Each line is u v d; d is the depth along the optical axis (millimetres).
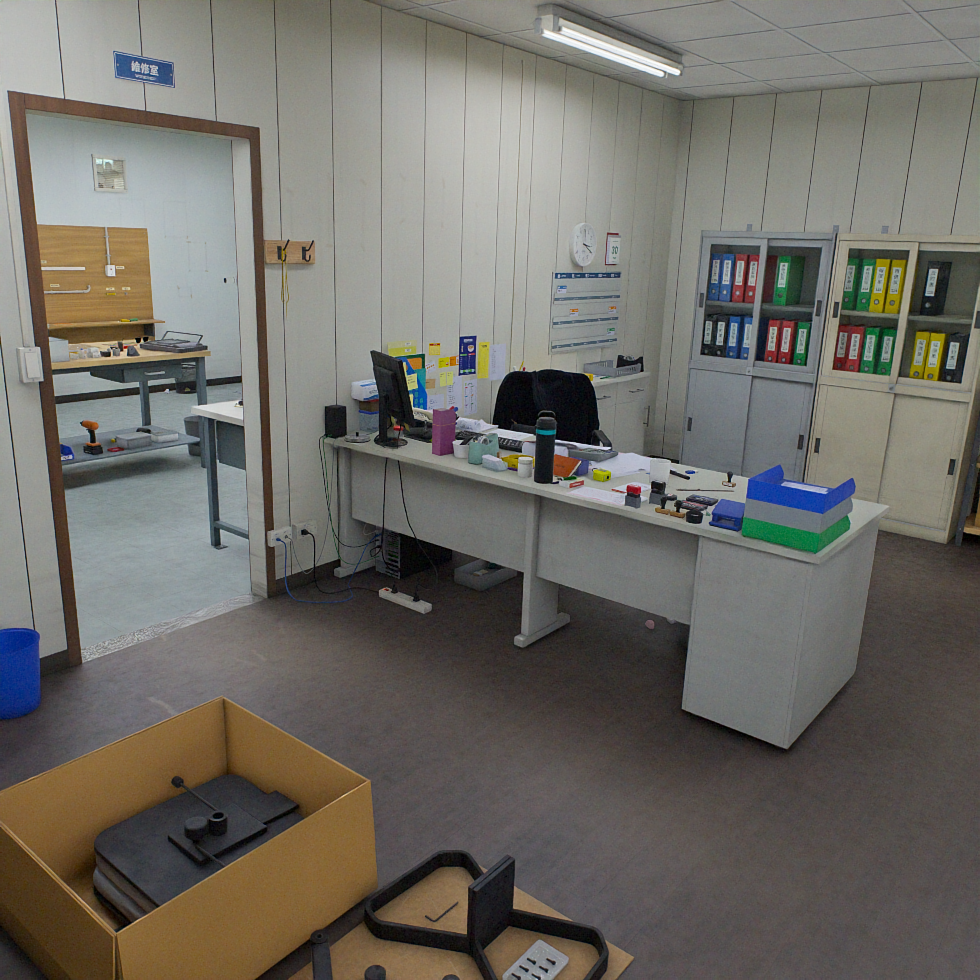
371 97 4040
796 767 2922
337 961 2067
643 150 5964
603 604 4202
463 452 3856
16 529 3159
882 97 5426
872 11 3794
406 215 4358
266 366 3867
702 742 3052
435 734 3044
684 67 5081
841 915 2274
